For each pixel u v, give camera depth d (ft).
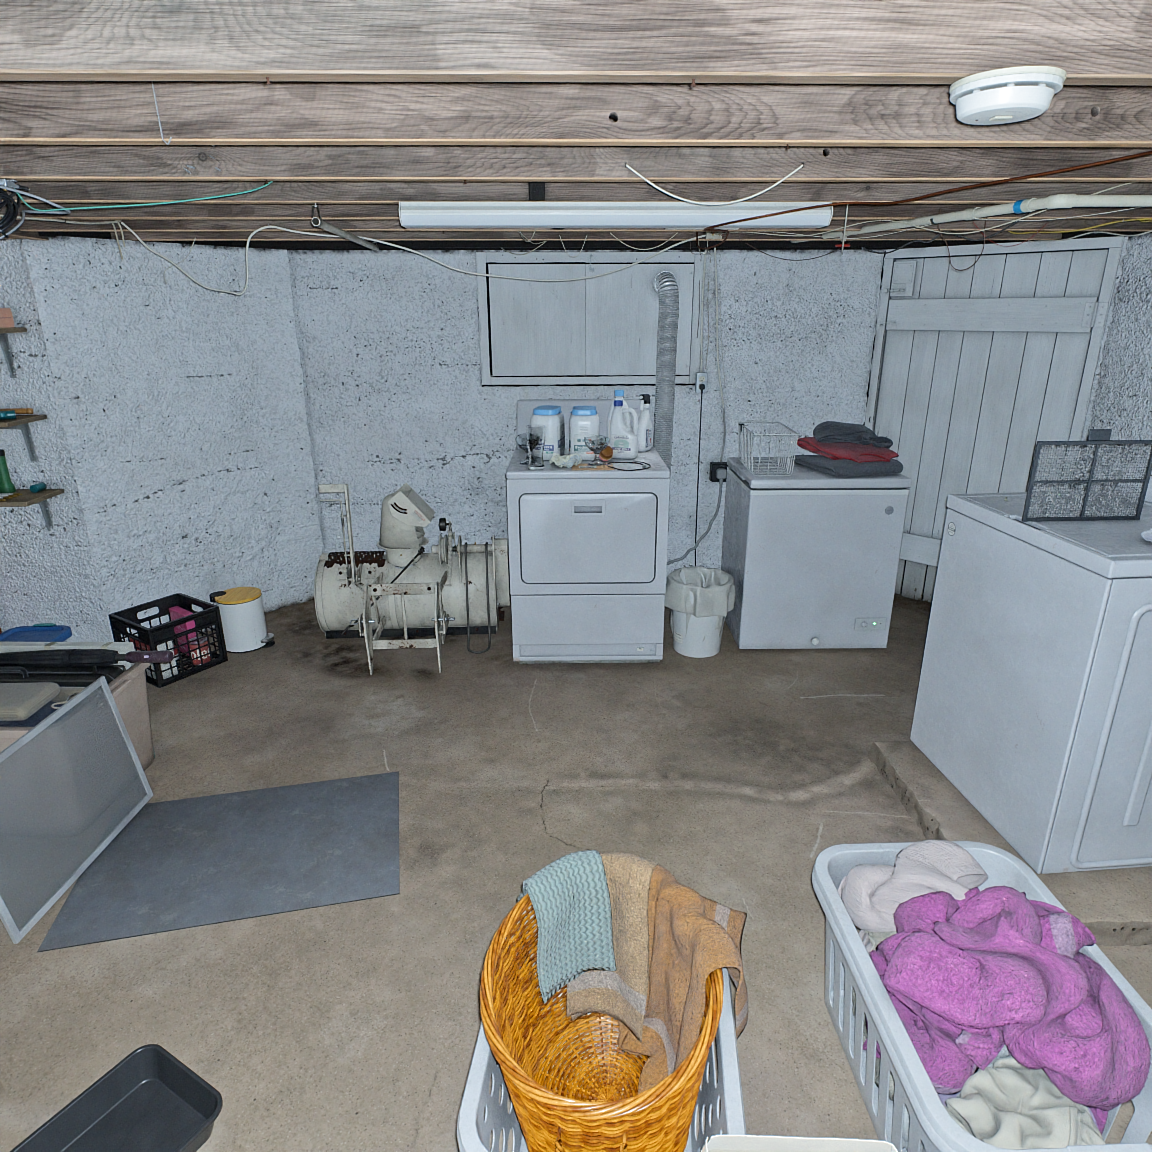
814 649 11.957
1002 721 7.140
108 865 7.289
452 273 12.660
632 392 13.413
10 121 4.415
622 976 5.043
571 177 5.813
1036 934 4.325
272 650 11.989
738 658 11.657
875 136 4.579
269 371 12.578
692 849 7.530
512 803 8.243
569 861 4.964
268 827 7.818
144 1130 4.954
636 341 13.065
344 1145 4.868
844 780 8.626
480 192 7.008
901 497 11.064
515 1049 4.649
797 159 5.823
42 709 7.790
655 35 3.205
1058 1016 3.977
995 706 7.237
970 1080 4.241
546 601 10.993
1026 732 6.807
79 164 5.678
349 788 8.453
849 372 13.407
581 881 4.931
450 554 12.428
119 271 10.618
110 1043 5.553
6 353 10.109
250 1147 4.858
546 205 7.010
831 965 5.840
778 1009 5.804
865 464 11.074
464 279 12.690
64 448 10.605
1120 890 6.666
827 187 7.091
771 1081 5.263
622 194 7.053
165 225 9.406
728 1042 4.333
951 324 12.289
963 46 3.250
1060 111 4.569
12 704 7.432
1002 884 5.582
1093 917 6.372
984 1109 4.054
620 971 5.061
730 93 4.480
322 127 4.472
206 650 11.417
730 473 12.412
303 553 13.742
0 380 10.253
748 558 11.357
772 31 3.212
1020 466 12.134
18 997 5.929
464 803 8.246
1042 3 3.209
